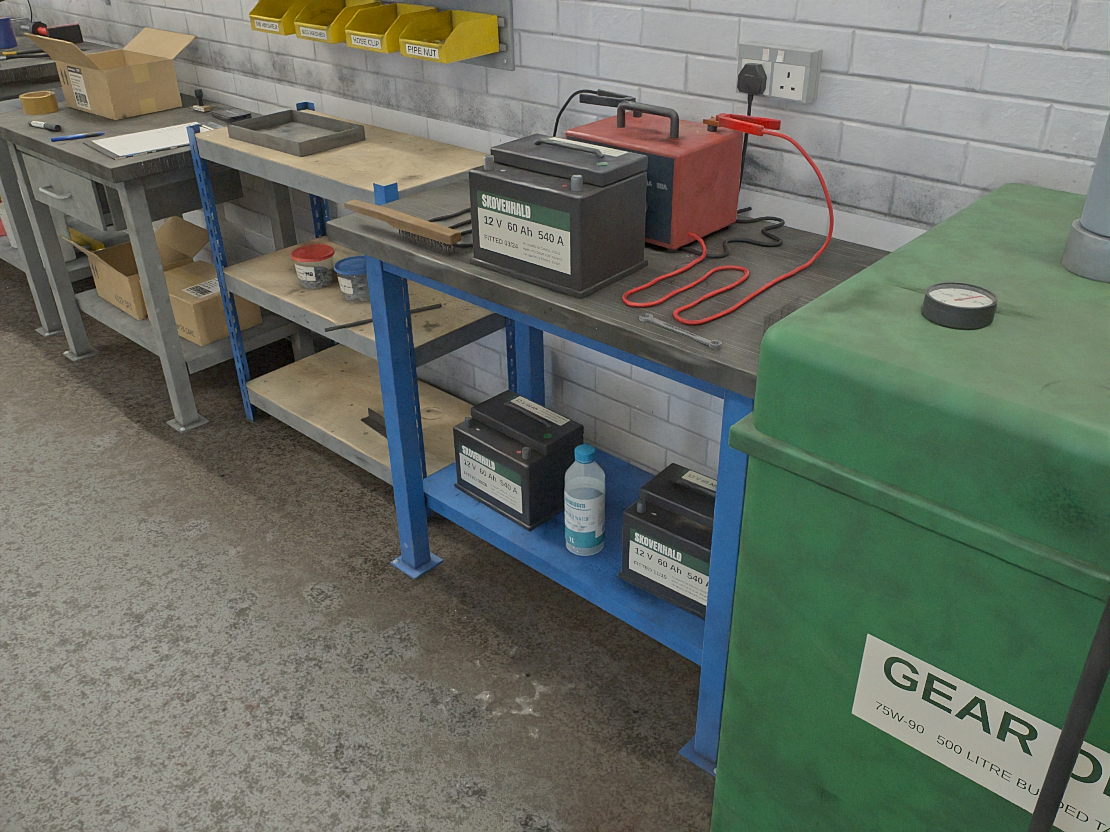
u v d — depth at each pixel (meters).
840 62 1.657
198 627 2.133
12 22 3.535
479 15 2.146
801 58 1.660
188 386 2.836
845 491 1.040
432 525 2.443
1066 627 0.938
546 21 2.056
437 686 1.971
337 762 1.811
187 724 1.896
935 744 1.107
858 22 1.610
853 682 1.157
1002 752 1.047
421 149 2.325
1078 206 1.368
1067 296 1.099
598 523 1.975
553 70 2.096
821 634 1.162
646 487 1.889
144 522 2.473
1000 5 1.456
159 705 1.939
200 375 3.167
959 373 0.944
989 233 1.280
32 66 3.084
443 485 2.242
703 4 1.790
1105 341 0.999
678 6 1.828
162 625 2.141
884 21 1.581
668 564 1.842
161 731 1.881
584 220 1.483
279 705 1.934
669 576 1.854
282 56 2.753
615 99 1.822
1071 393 0.906
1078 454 0.865
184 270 3.052
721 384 1.358
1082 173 1.469
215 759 1.821
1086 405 0.887
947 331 1.025
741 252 1.703
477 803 1.728
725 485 1.491
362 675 2.001
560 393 2.502
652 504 1.882
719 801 1.437
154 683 1.991
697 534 1.798
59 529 2.453
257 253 3.296
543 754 1.819
